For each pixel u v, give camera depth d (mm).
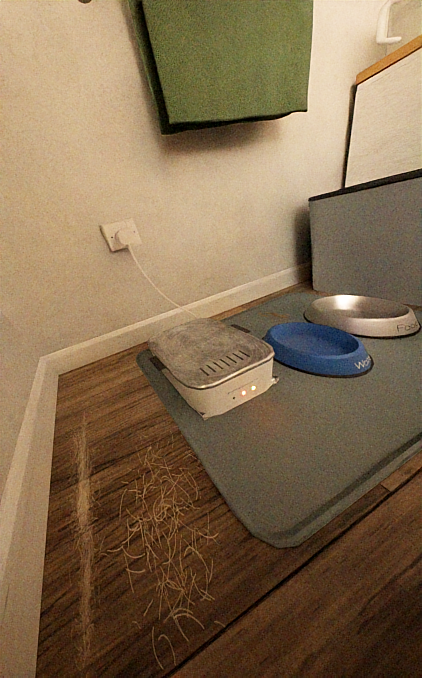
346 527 187
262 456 253
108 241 449
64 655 160
